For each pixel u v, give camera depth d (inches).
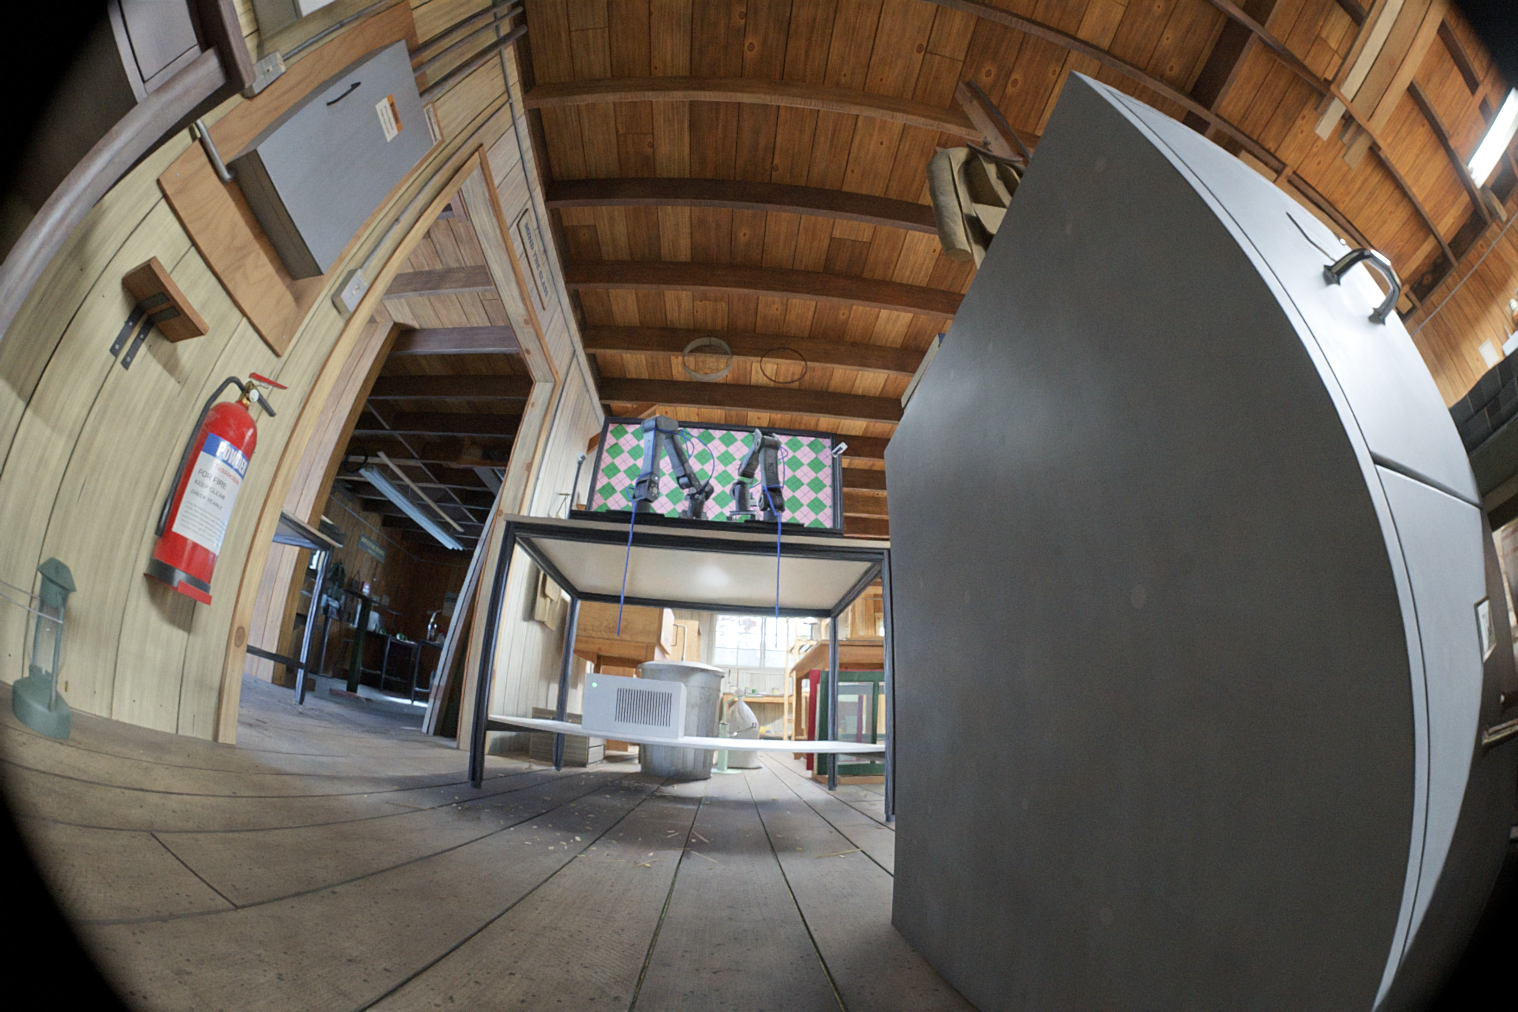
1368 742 3.24
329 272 35.62
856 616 134.59
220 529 22.06
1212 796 6.08
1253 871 4.43
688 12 60.40
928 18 59.67
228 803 13.52
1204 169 8.32
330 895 11.25
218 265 20.81
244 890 7.56
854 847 38.39
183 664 19.85
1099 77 62.51
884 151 86.92
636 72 70.78
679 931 18.74
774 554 62.81
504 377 152.59
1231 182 8.63
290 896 9.39
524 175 76.08
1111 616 10.40
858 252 111.88
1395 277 6.52
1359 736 3.44
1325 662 4.49
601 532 61.15
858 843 39.98
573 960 13.77
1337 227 62.21
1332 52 30.57
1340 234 63.36
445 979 9.34
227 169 17.86
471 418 171.65
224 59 5.80
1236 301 6.66
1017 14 54.57
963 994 11.72
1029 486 14.87
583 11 57.57
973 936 12.65
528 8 54.64
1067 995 7.29
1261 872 4.25
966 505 19.53
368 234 40.87
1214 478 7.54
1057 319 13.28
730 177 94.11
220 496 21.91
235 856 9.30
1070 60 61.11
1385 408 5.31
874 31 63.40
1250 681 6.01
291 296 30.98
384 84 28.99
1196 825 6.19
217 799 13.03
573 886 22.89
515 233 78.87
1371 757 3.08
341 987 6.04
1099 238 10.86
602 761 106.01
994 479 17.29
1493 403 6.37
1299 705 4.80
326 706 76.42
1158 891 6.39
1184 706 7.51
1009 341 16.34
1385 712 3.09
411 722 101.27
